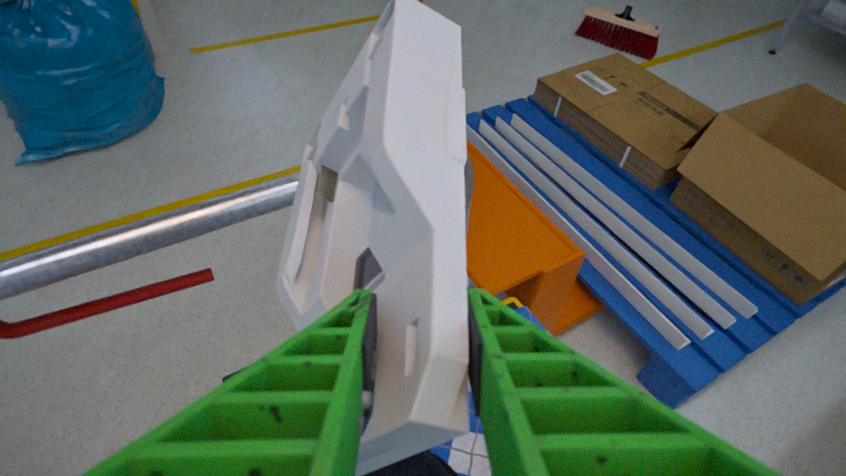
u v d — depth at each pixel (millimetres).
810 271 1335
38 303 1417
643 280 1450
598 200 1683
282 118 2071
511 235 1149
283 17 2634
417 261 119
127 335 1377
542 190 1688
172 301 1458
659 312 1335
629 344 1501
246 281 1527
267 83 2226
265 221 1692
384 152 121
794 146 1702
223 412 76
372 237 134
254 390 84
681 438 68
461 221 123
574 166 1730
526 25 2827
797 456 1323
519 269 1085
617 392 79
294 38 2503
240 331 1414
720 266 1534
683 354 1316
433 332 102
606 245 1526
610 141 1815
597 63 2104
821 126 1617
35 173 1743
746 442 1334
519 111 1989
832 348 1559
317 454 64
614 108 1889
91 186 1726
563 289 1212
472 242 1124
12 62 1545
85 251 359
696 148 1524
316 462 62
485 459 447
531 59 2579
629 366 1452
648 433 69
